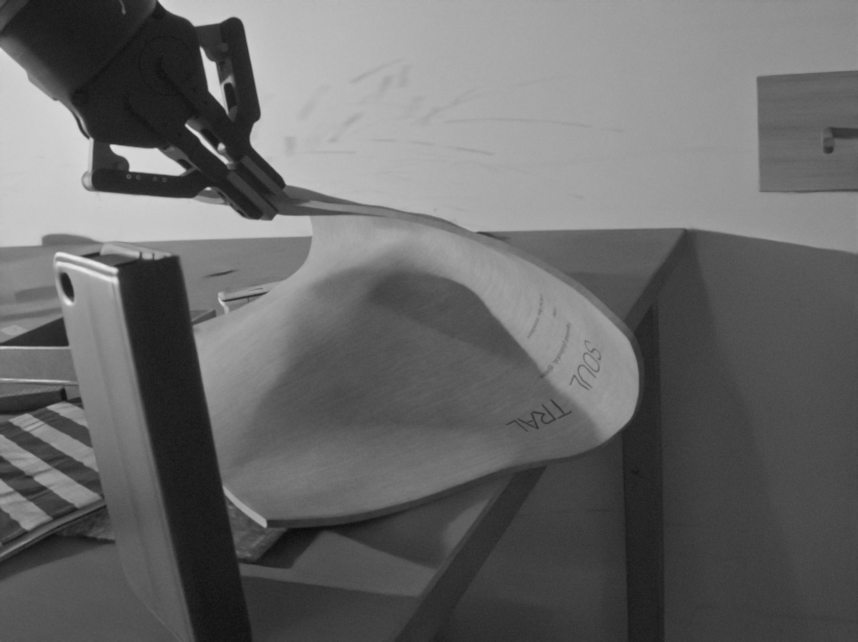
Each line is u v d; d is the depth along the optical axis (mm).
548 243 959
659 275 807
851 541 997
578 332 457
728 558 1067
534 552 1180
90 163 451
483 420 476
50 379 650
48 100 1296
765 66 888
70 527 416
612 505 1111
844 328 932
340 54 1080
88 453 494
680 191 963
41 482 460
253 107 488
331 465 447
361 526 397
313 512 394
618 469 1093
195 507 294
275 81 1128
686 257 982
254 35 1121
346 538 388
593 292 743
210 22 1141
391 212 451
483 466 434
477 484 424
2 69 1317
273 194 502
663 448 1060
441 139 1060
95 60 416
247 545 384
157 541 308
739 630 1090
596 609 1167
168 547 299
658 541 1022
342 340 516
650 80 940
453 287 535
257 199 497
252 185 494
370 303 529
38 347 645
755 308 966
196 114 488
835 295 926
